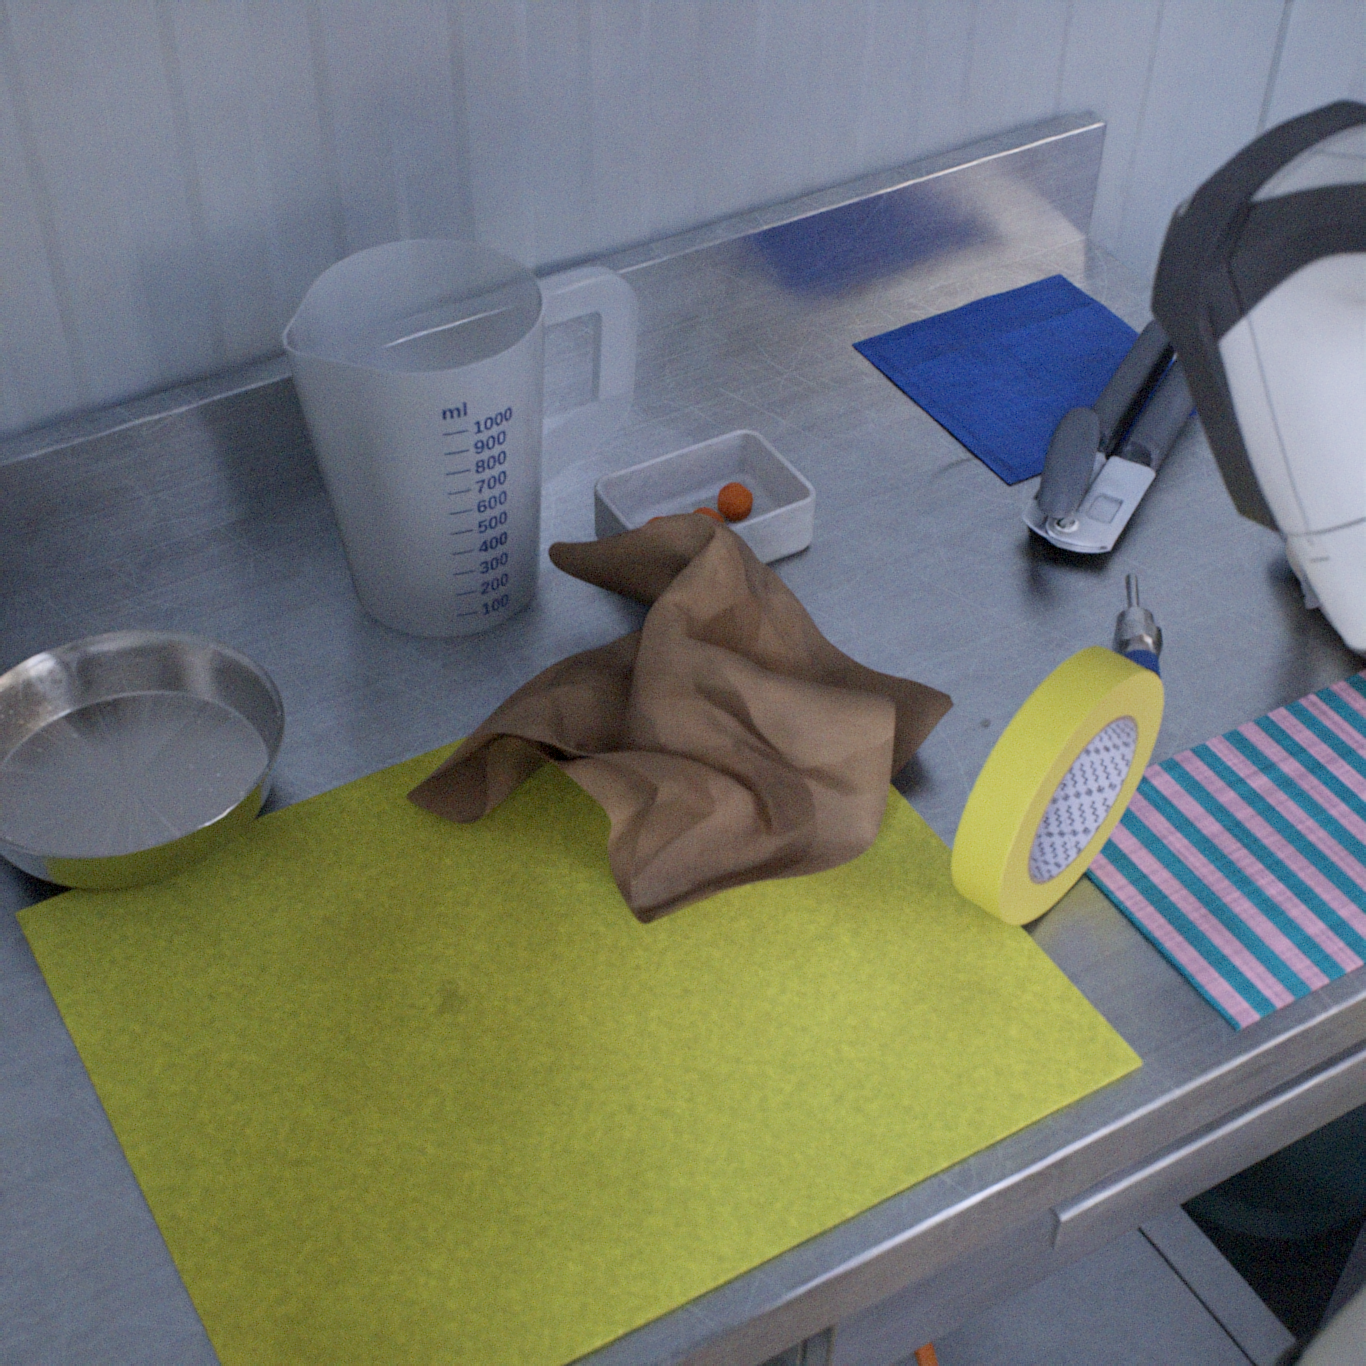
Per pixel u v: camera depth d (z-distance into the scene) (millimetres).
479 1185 804
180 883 915
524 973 879
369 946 889
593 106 1090
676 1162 811
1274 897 910
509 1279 774
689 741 925
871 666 1021
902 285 1249
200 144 989
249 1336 758
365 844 932
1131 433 1113
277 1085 837
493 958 884
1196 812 947
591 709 943
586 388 1171
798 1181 805
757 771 937
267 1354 752
